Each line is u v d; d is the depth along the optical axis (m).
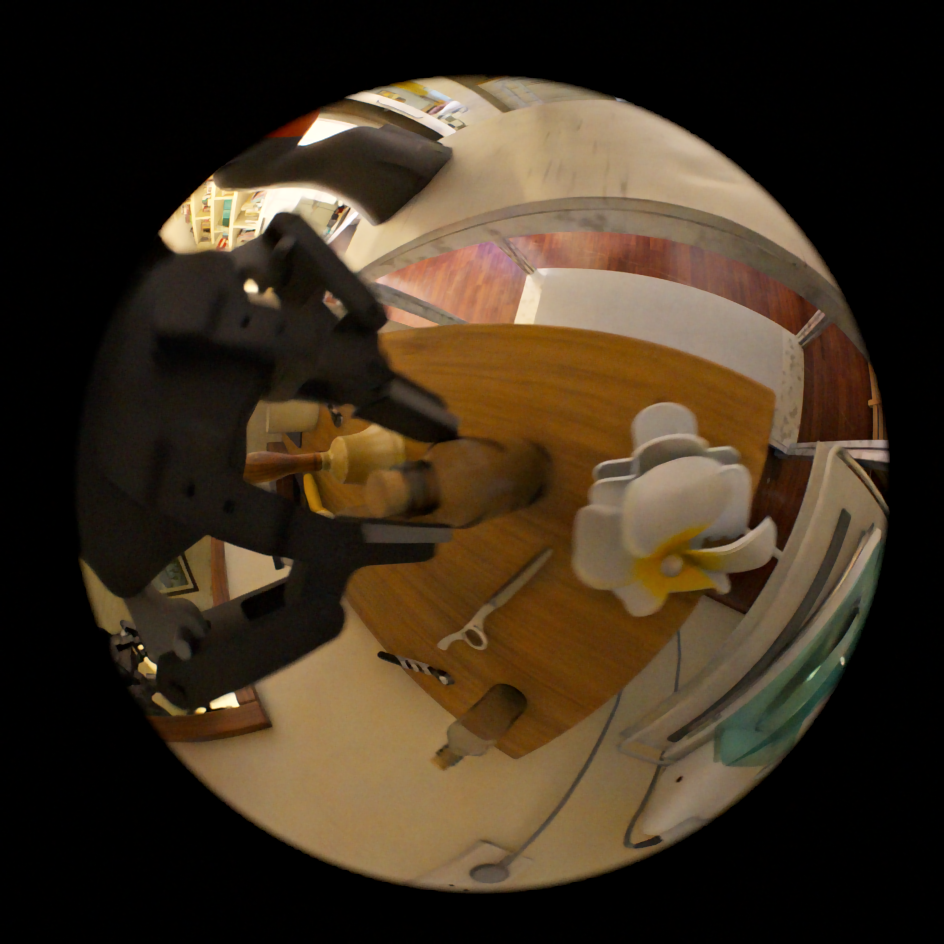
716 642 0.408
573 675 0.145
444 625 0.226
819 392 0.250
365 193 0.189
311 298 0.054
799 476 0.394
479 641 0.199
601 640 0.132
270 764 0.077
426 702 0.270
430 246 0.244
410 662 0.263
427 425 0.089
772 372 0.320
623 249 0.679
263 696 0.167
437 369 0.194
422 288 1.463
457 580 0.206
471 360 0.172
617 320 0.607
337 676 0.261
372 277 0.362
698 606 0.579
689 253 0.492
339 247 1.648
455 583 0.208
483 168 0.141
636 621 0.118
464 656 0.215
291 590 0.050
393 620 0.294
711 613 0.540
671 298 0.479
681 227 0.080
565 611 0.148
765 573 0.501
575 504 0.139
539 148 0.092
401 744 0.194
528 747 0.178
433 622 0.237
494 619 0.186
